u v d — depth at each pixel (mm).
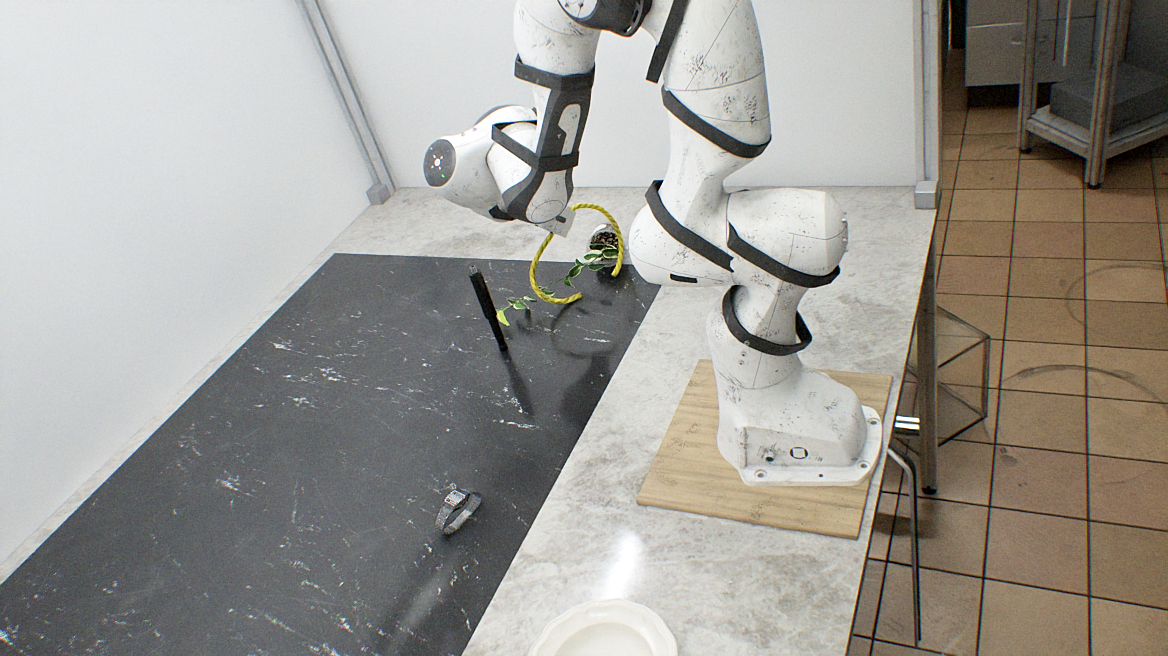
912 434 2017
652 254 1036
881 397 1253
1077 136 2910
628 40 1711
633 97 1787
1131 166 2964
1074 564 1887
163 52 1632
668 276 1046
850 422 1146
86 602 1311
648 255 1039
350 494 1363
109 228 1557
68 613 1301
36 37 1425
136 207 1602
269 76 1859
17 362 1429
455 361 1572
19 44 1402
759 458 1181
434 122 2028
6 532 1429
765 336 1071
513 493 1284
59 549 1419
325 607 1198
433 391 1518
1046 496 2035
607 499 1235
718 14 892
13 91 1398
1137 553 1874
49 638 1271
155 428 1626
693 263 1022
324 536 1304
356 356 1657
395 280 1846
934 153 1578
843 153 1689
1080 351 2363
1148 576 1829
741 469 1195
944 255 2825
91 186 1523
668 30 906
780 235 982
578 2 912
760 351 1081
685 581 1099
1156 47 3079
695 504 1179
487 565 1190
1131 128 2873
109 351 1571
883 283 1468
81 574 1361
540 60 1089
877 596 1935
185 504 1435
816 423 1134
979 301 2611
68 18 1470
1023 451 2149
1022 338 2451
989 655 1776
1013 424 2222
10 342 1417
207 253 1746
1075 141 2909
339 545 1283
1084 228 2770
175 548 1358
